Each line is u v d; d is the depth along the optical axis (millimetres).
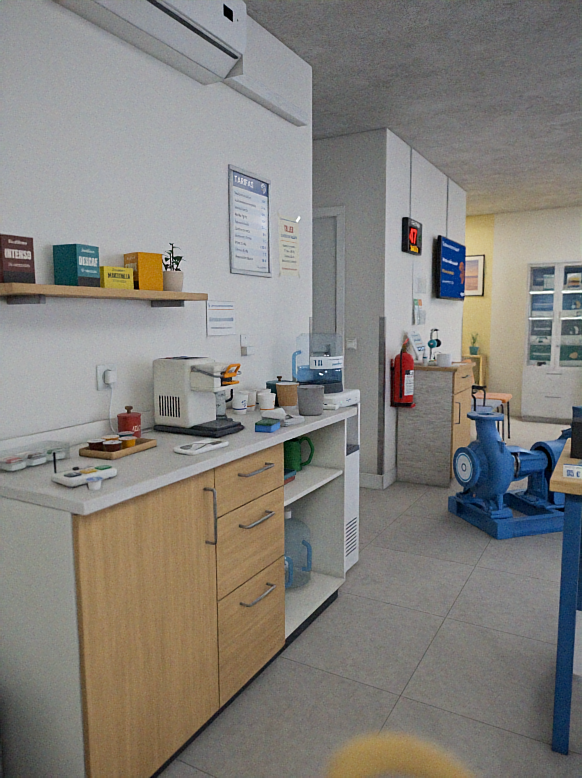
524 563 3057
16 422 1670
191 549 1629
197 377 1926
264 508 1963
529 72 3170
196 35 2012
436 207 5245
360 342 4348
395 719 1876
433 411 4419
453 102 3605
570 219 7053
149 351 2129
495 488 3435
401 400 4350
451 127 4079
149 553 1480
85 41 1808
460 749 1743
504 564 3046
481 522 3605
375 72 3157
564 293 7151
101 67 1867
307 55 2948
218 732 1822
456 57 2981
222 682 1800
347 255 4324
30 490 1340
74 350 1835
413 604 2627
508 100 3577
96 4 1718
